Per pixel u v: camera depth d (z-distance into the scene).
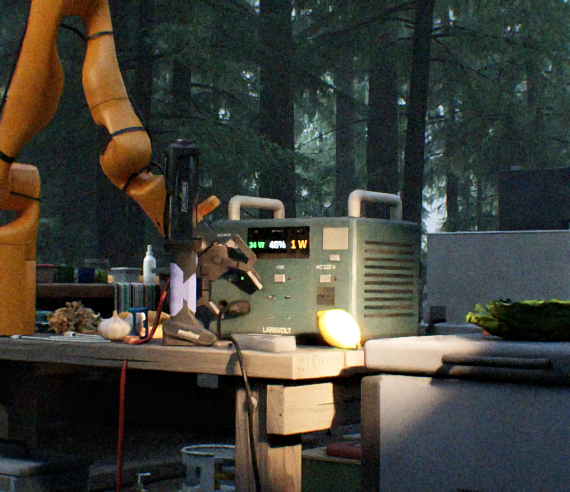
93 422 7.047
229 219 2.255
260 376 1.841
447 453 1.709
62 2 2.081
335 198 38.275
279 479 1.874
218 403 6.497
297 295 2.119
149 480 5.496
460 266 3.200
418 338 1.841
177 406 6.674
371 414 1.786
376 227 2.102
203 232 2.101
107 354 2.039
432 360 1.728
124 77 17.974
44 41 2.127
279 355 1.820
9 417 2.852
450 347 1.714
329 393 1.918
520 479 1.640
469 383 1.700
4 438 2.575
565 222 3.063
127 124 2.072
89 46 2.124
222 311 2.128
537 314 1.766
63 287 5.759
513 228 3.151
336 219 2.076
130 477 5.398
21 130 2.216
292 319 2.124
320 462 3.557
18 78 2.181
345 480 3.502
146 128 2.090
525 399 1.639
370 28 20.090
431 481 1.724
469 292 3.181
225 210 20.205
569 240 3.017
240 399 1.889
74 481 2.519
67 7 2.091
